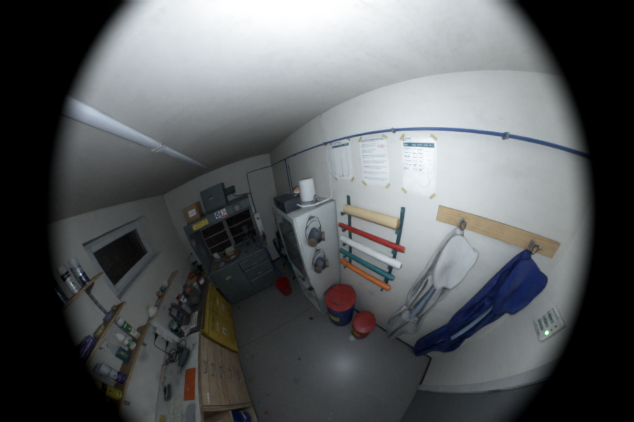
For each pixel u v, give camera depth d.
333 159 0.947
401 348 0.689
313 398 0.377
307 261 1.026
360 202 0.878
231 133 0.664
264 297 1.826
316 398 0.377
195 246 1.114
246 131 0.769
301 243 0.947
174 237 1.022
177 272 0.834
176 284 0.707
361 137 0.671
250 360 0.713
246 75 0.219
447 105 0.192
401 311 0.663
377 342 0.896
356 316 1.069
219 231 1.710
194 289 0.881
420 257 0.558
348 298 1.156
